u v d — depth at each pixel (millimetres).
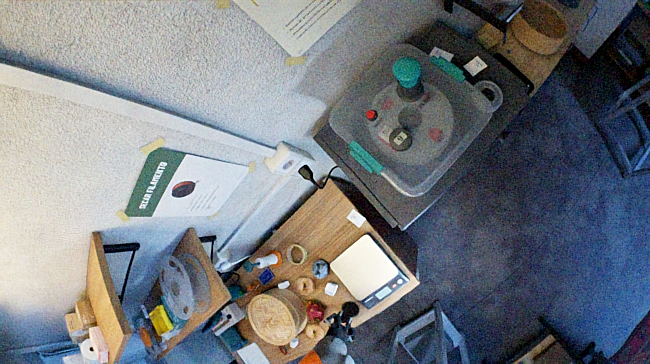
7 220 145
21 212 173
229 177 585
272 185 787
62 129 190
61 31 109
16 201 157
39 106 138
